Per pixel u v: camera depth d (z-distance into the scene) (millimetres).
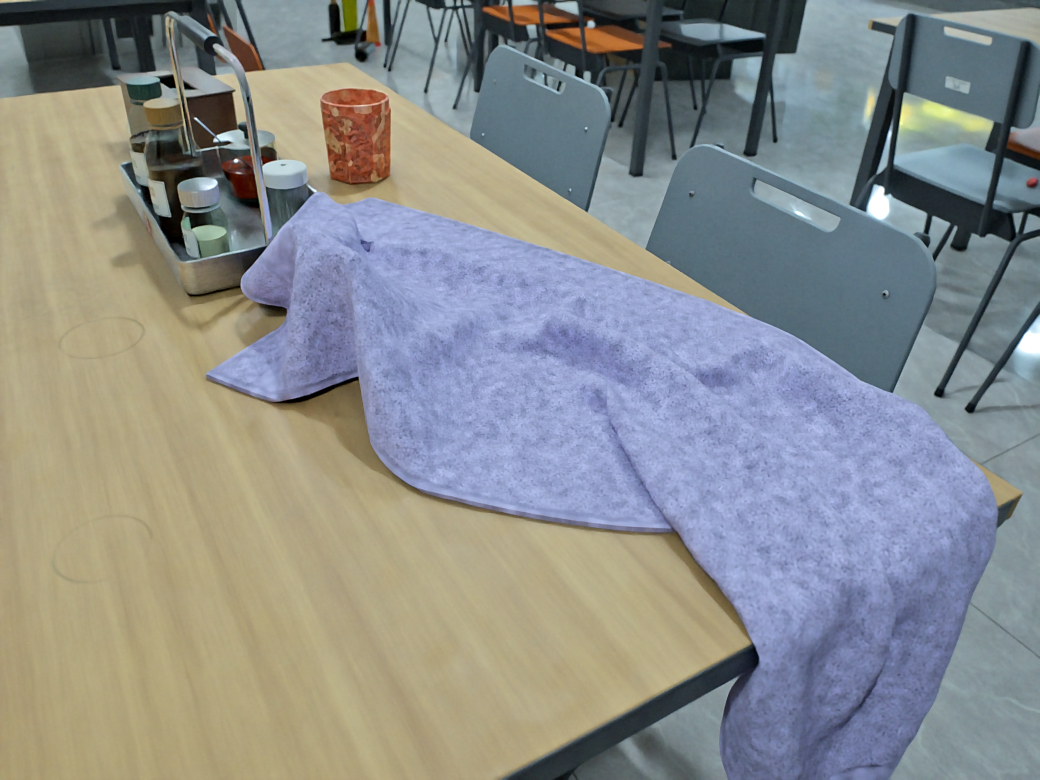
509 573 475
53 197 906
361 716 395
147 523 496
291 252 638
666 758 1183
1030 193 1927
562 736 391
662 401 595
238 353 649
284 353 640
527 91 1272
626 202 2951
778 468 528
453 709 400
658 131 3672
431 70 3997
